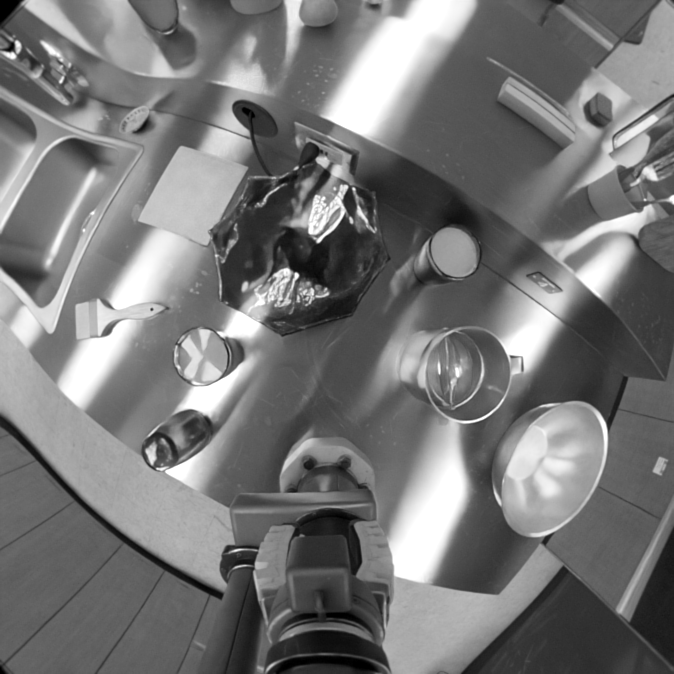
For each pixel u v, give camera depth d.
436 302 0.506
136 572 1.072
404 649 1.466
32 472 1.068
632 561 0.824
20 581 0.730
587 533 1.164
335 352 0.494
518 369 0.376
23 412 1.249
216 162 0.471
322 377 0.493
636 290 0.386
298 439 0.491
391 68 0.349
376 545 0.152
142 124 0.447
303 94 0.340
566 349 0.529
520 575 1.518
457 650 1.504
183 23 0.318
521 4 0.611
